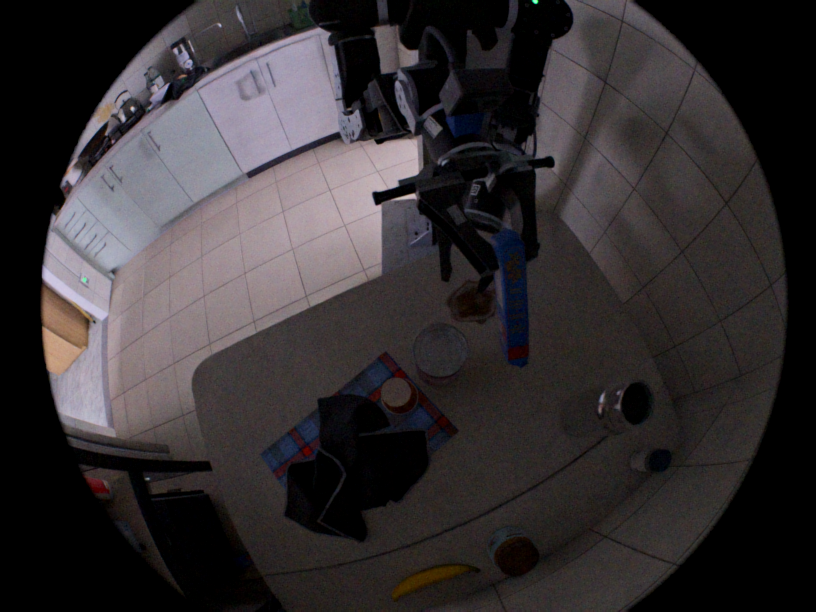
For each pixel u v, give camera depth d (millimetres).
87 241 1155
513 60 385
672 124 381
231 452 464
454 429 473
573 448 445
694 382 569
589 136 649
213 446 468
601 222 774
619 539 285
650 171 516
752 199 256
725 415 336
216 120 1243
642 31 277
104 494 233
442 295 570
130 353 1329
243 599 430
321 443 451
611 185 667
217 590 470
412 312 560
